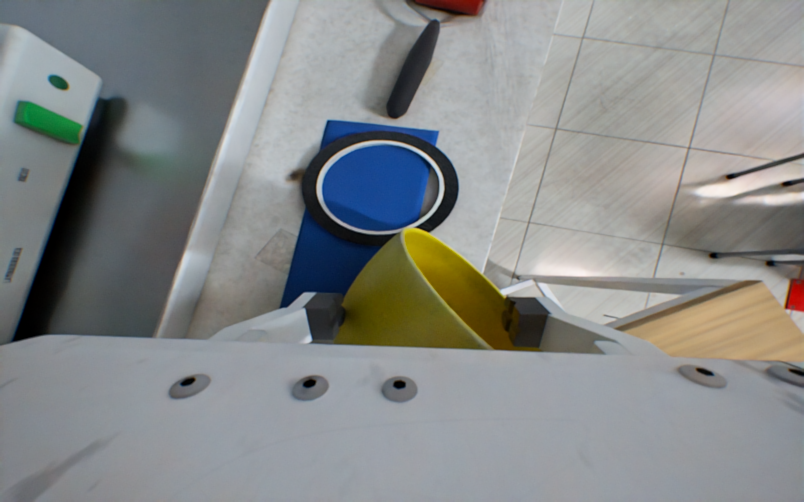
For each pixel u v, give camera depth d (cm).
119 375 5.2
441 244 16.0
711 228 94.8
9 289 14.5
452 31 18.8
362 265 18.0
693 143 96.5
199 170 16.3
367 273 11.1
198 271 17.5
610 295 94.9
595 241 96.0
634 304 94.4
